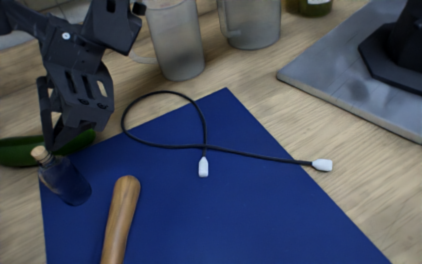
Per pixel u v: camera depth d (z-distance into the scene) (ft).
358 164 1.293
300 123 1.498
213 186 1.312
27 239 1.285
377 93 1.485
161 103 1.760
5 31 0.787
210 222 1.202
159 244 1.172
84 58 0.942
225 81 1.811
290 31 2.073
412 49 1.459
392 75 1.513
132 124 1.673
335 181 1.255
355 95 1.498
